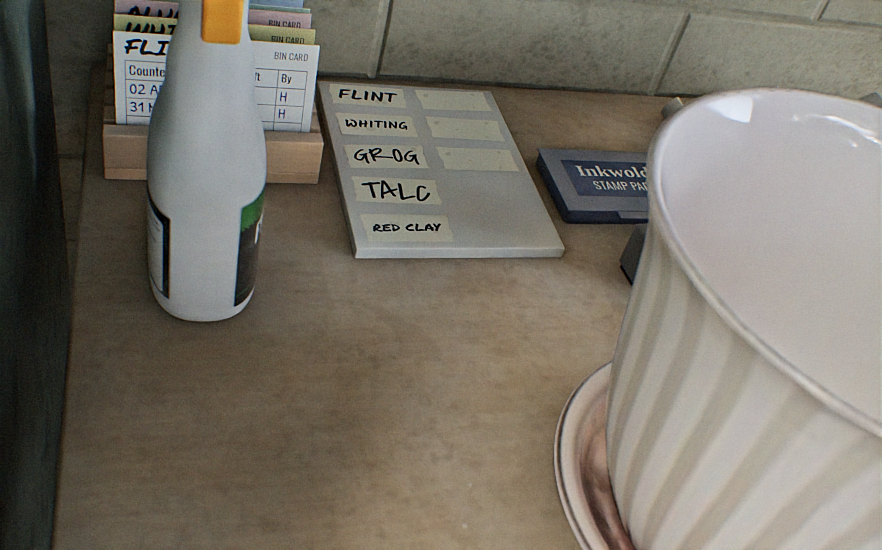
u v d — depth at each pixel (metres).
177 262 0.394
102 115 0.524
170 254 0.392
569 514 0.355
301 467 0.377
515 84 0.654
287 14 0.496
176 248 0.388
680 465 0.296
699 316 0.258
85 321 0.409
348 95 0.582
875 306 0.385
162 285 0.408
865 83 0.738
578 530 0.350
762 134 0.354
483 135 0.582
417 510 0.374
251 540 0.348
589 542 0.347
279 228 0.485
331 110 0.566
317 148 0.502
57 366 0.588
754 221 0.378
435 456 0.397
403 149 0.550
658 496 0.315
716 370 0.262
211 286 0.405
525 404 0.430
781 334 0.408
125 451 0.365
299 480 0.373
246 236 0.394
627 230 0.554
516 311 0.477
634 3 0.629
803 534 0.273
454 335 0.454
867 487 0.245
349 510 0.367
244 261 0.405
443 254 0.494
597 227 0.549
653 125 0.657
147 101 0.472
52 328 0.560
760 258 0.390
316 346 0.429
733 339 0.245
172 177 0.366
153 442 0.371
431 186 0.529
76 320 0.409
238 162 0.370
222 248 0.390
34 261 0.477
